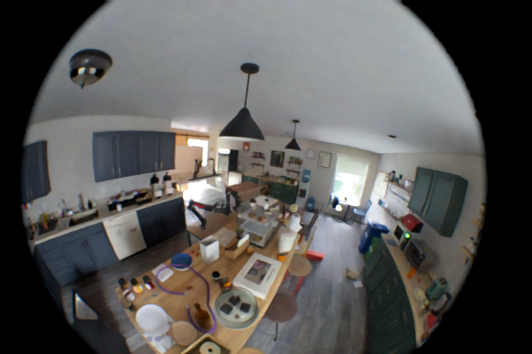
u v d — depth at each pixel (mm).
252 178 4935
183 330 407
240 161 5736
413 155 1399
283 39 377
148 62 454
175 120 2589
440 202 516
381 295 833
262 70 695
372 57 279
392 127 946
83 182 1046
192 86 949
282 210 2466
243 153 5575
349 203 3390
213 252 1031
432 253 480
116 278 1027
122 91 703
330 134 2552
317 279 1757
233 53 520
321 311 1162
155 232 1997
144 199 1836
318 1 121
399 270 752
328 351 544
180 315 505
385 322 440
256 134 692
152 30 218
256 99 1286
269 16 245
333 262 2115
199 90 1055
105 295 654
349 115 1159
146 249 1850
